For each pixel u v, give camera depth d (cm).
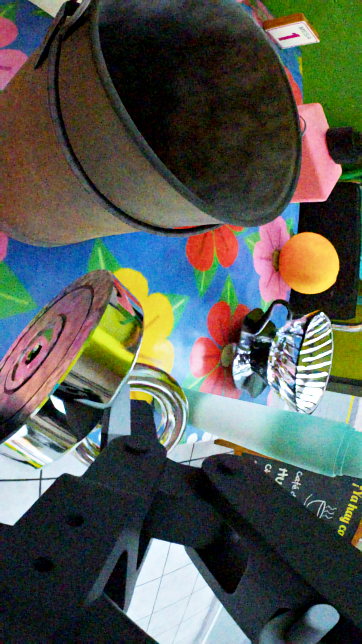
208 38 14.0
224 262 36.3
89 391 8.1
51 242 19.6
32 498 97.4
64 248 22.6
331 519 135.2
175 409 13.0
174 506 5.9
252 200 15.8
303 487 145.9
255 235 40.6
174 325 31.6
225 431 25.0
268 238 43.0
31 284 21.1
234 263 37.7
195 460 162.5
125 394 9.6
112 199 11.6
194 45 14.8
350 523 129.9
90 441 12.4
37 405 7.6
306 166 23.5
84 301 10.5
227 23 12.5
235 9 11.2
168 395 12.7
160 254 29.4
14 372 10.9
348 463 18.7
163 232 13.8
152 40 14.8
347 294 69.8
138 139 8.0
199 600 191.7
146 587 145.3
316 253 39.6
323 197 24.6
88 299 10.3
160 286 29.8
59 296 13.1
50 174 11.4
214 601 211.0
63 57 7.5
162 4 11.1
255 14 38.7
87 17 6.2
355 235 70.2
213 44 14.4
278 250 45.4
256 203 15.4
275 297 45.7
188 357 33.5
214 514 5.8
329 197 74.0
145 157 8.5
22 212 15.4
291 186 15.0
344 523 131.4
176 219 12.4
